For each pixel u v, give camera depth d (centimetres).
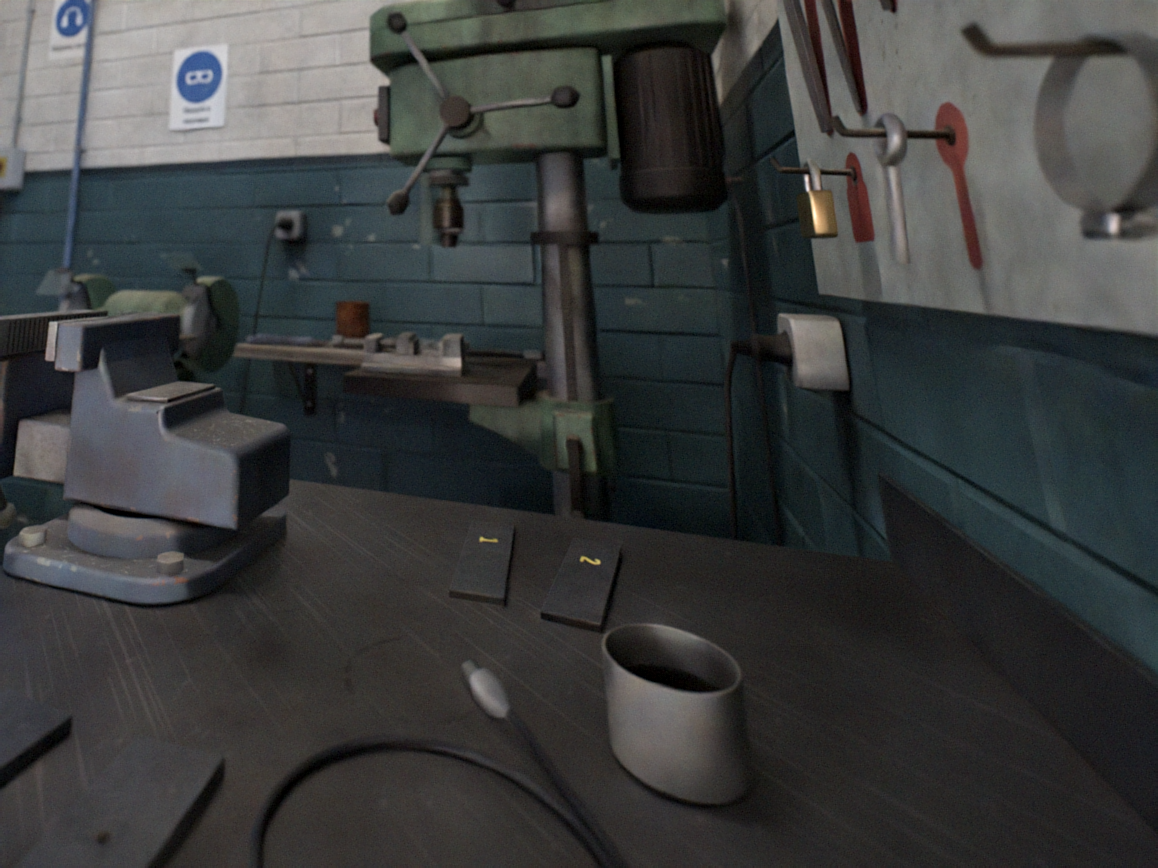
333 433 172.6
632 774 33.0
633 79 108.4
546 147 109.5
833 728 36.8
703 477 142.2
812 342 68.6
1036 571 39.1
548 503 151.6
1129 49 21.4
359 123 188.3
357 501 71.3
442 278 170.8
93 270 210.8
